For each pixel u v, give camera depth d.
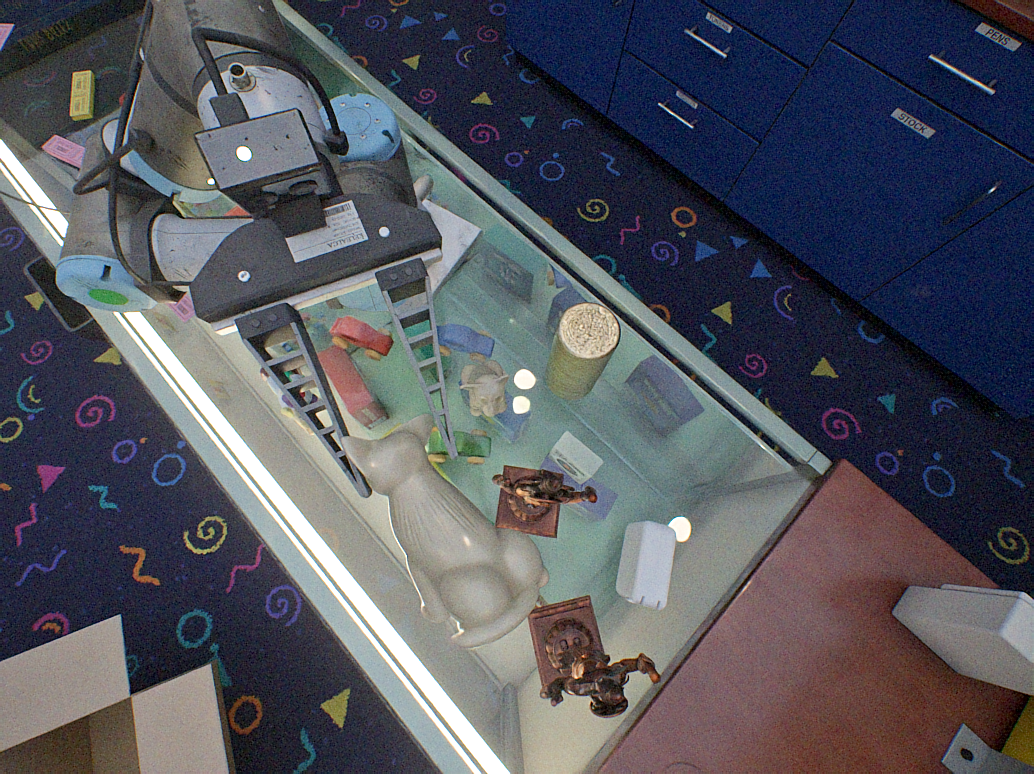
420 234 0.254
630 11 1.495
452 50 2.117
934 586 0.537
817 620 0.523
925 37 1.038
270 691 1.275
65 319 1.303
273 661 1.299
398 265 0.253
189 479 1.459
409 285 0.259
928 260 1.344
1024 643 0.407
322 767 1.220
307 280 0.241
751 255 1.778
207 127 0.239
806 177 1.440
